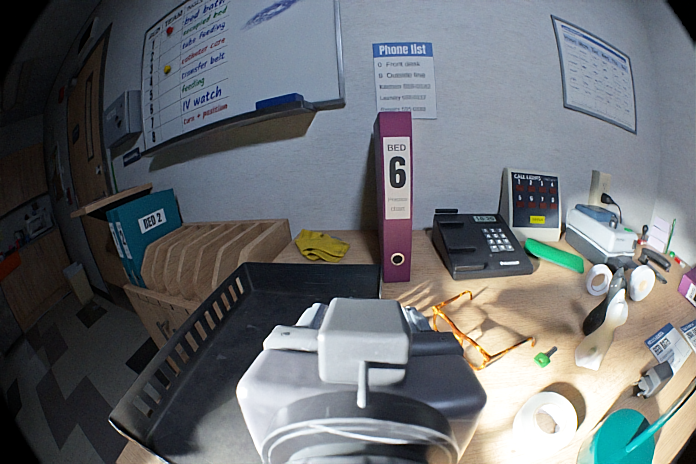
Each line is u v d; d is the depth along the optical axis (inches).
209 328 11.21
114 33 16.75
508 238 18.15
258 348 11.14
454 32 16.81
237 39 19.14
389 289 16.06
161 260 22.54
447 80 19.33
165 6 16.06
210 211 29.83
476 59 17.69
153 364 6.83
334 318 3.21
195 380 8.61
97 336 37.85
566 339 9.10
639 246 15.94
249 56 20.09
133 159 28.28
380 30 18.05
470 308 13.29
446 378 2.88
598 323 7.90
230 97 22.40
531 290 13.83
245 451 5.80
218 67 20.81
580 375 6.73
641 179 16.53
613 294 7.23
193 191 28.98
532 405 5.99
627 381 4.71
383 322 3.12
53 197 44.86
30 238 29.93
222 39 19.11
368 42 18.82
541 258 17.63
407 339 2.74
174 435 5.51
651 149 13.89
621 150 16.44
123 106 20.91
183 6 16.24
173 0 15.72
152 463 3.82
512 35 15.31
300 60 19.98
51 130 29.37
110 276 46.41
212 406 7.47
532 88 17.48
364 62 19.85
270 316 13.66
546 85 16.82
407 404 2.20
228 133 24.85
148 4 15.09
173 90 22.36
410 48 18.42
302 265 14.98
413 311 6.05
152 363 6.79
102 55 18.53
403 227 15.05
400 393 2.64
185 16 17.15
